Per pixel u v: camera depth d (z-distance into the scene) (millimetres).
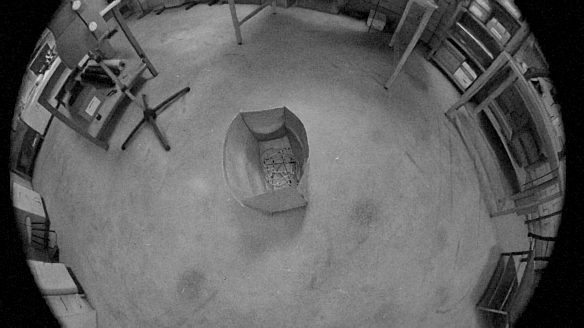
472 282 711
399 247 871
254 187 875
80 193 930
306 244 893
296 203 874
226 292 795
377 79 1277
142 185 981
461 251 819
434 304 708
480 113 1251
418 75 1339
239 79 1252
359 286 807
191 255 856
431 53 1343
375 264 846
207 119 1137
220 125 1120
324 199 971
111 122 1166
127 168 1019
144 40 1632
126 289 724
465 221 892
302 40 1426
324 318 747
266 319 746
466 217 901
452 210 926
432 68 1408
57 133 1190
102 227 858
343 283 817
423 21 617
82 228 827
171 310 721
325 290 806
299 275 837
